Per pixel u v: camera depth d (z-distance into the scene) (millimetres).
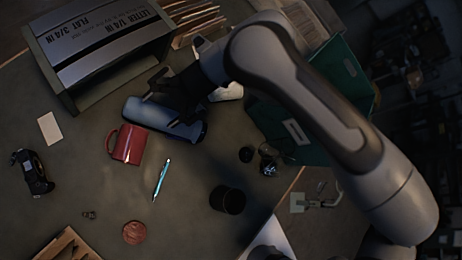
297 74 221
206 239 593
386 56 2727
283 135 692
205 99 699
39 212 397
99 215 473
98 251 447
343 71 807
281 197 759
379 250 238
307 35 925
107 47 406
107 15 418
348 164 209
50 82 335
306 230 1815
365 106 743
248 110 748
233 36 248
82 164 482
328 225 1978
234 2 886
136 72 600
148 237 519
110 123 541
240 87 685
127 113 514
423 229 182
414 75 1990
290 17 910
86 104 512
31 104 438
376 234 266
